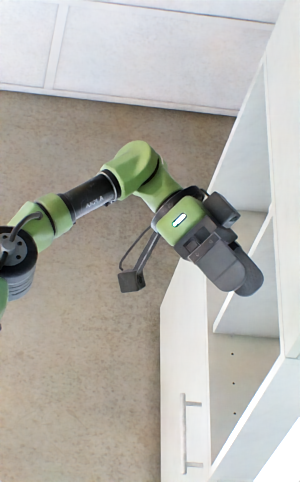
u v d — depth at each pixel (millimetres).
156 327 3102
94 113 3407
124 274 1454
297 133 1999
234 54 3276
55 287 3108
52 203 1383
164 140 3403
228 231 1421
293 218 1974
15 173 3260
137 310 3117
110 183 1421
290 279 1957
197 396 2557
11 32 3204
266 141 2482
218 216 1406
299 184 1959
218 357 2500
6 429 2893
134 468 2901
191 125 3446
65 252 3165
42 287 3101
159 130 3417
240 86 3389
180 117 3453
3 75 3350
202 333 2568
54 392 2962
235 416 2440
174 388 2808
